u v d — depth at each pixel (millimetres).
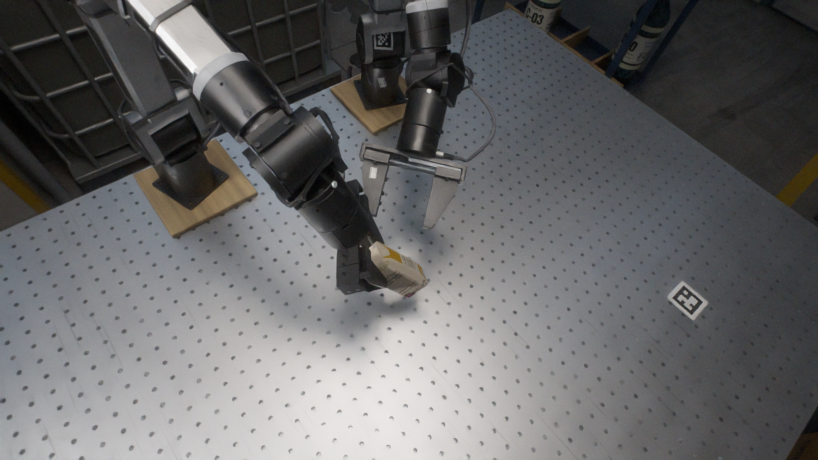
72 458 538
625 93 1017
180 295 660
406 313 680
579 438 609
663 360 682
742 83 2597
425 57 605
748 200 878
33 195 1414
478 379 638
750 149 2299
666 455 609
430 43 591
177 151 650
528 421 614
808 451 1089
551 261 756
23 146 1368
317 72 2078
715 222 839
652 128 963
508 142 896
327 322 660
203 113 1792
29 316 622
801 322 742
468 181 832
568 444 604
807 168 2265
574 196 838
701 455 614
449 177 593
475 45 1056
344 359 634
